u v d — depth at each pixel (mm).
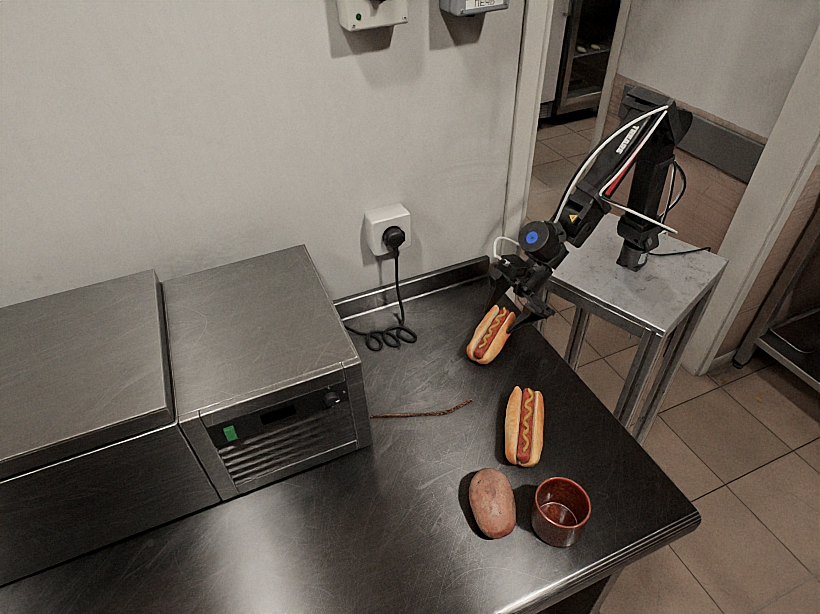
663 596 1553
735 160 1824
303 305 857
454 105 966
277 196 938
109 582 757
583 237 1001
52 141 748
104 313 810
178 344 800
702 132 1913
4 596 748
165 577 759
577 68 4305
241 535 801
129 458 693
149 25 709
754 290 1915
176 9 710
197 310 858
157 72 747
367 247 1089
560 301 2552
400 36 851
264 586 744
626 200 2402
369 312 1171
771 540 1661
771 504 1749
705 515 1730
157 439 692
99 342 762
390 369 1042
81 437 645
